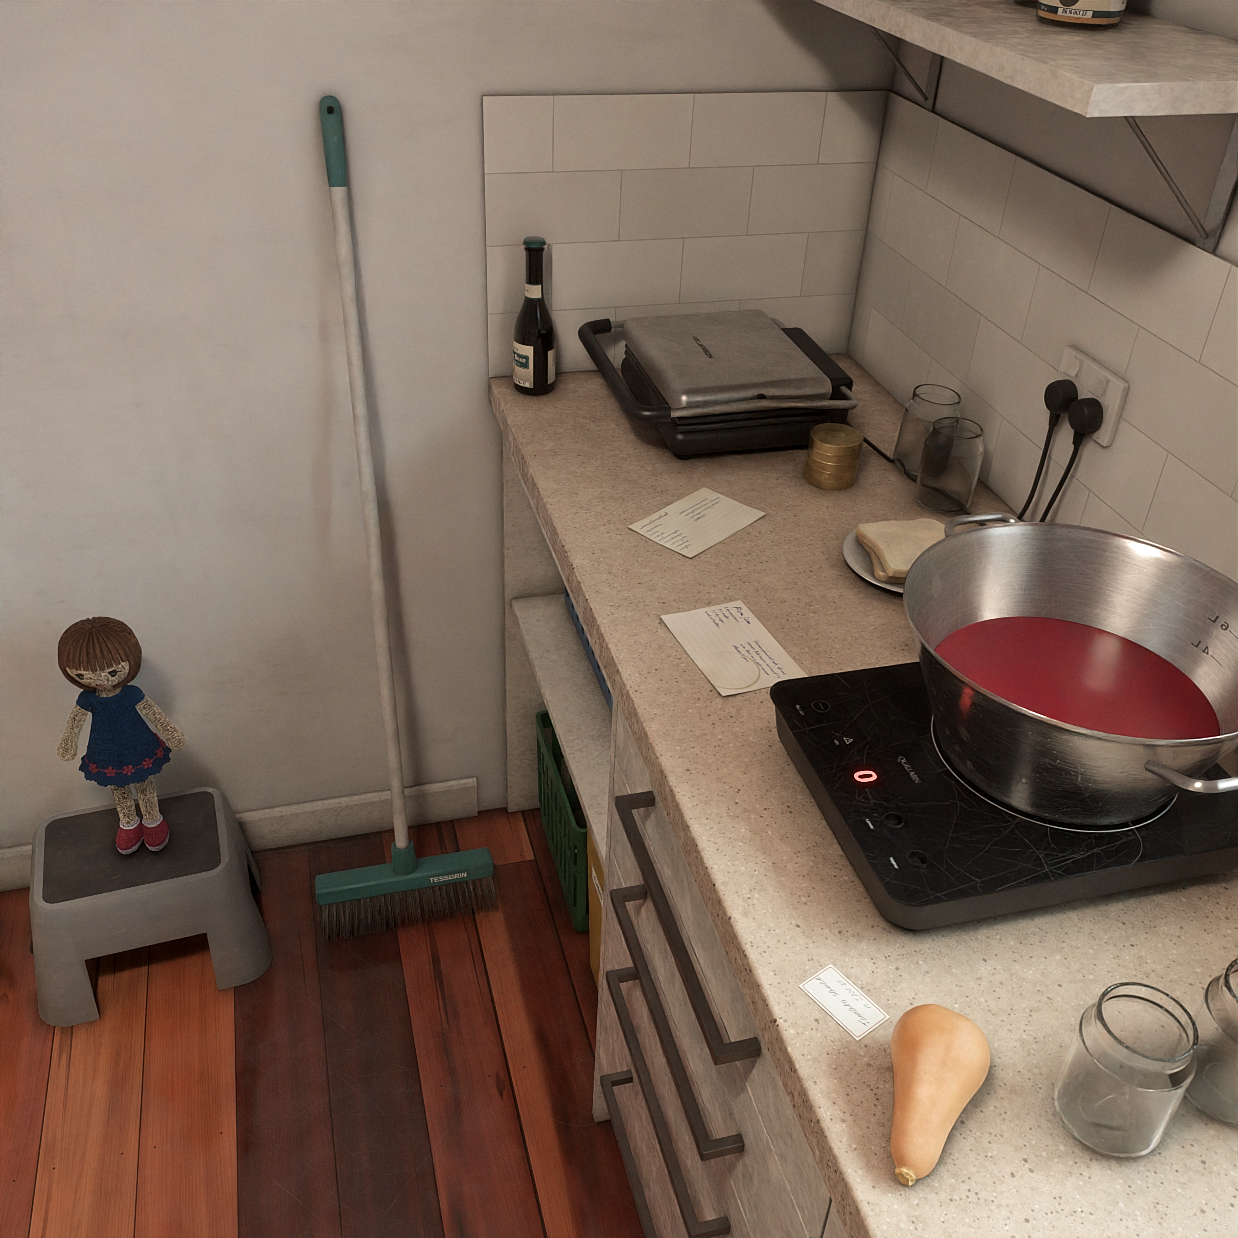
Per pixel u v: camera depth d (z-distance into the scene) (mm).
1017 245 1516
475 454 1938
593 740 1795
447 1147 1799
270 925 2122
